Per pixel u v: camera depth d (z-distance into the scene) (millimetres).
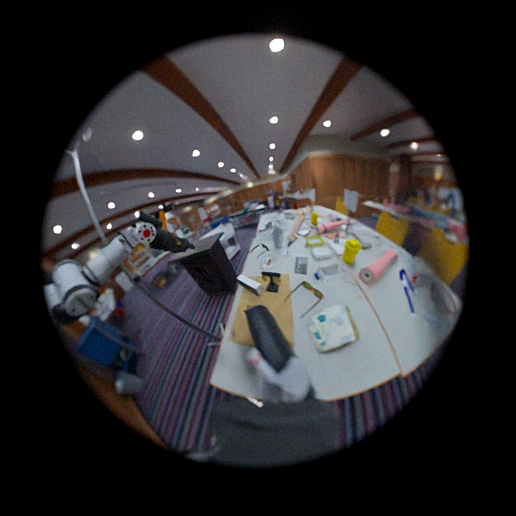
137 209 2048
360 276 368
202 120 688
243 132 1299
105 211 856
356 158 1465
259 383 179
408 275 194
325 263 569
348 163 1680
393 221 452
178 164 1560
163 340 840
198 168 2292
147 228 195
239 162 3009
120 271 2337
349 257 458
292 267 639
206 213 9391
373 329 173
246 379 196
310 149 1760
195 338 903
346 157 1575
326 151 1668
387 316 167
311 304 392
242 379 197
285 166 4441
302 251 750
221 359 270
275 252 845
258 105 637
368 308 246
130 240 188
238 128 1136
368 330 184
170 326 1061
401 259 283
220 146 1604
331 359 178
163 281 2194
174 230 6104
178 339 880
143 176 1003
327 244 723
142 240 185
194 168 2172
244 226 4652
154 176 1255
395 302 177
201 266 1196
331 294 390
